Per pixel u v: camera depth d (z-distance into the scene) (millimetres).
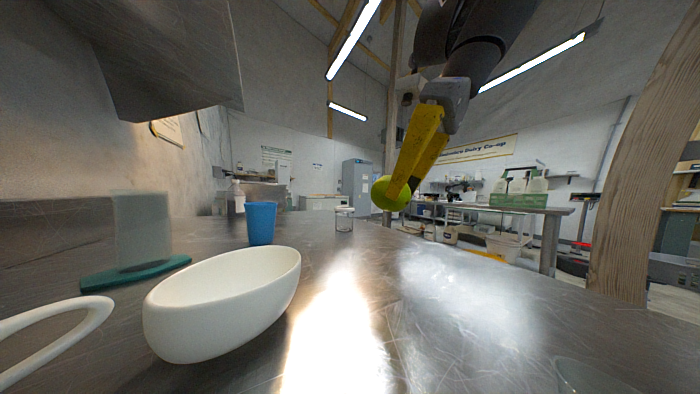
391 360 125
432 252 341
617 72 3007
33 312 121
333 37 3952
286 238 405
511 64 3807
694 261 2530
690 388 153
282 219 653
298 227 525
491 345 146
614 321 202
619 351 167
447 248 370
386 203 237
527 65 2588
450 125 218
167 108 558
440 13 197
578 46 3281
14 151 345
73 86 444
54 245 341
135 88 531
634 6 3031
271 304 125
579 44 3277
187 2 357
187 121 1017
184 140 935
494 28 166
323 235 441
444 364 127
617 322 201
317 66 4023
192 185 990
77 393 127
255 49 3311
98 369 138
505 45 173
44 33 428
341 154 4720
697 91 1214
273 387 111
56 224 343
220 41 414
